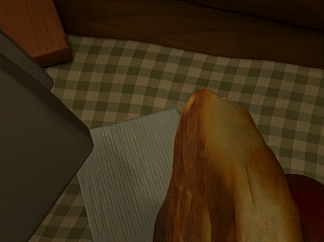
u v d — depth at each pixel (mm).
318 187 500
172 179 515
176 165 513
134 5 727
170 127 622
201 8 720
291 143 624
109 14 721
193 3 725
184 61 678
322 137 627
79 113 653
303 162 611
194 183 471
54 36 678
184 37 700
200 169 465
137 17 717
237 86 661
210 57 681
